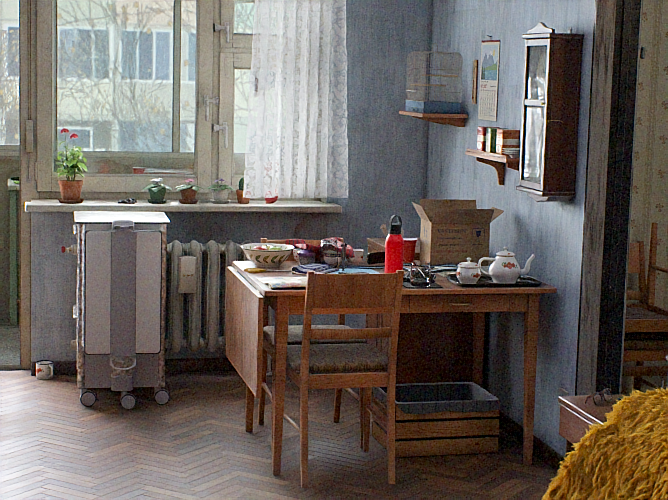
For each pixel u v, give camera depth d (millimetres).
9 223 8695
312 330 5243
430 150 7334
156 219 6483
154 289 6330
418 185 7397
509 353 6172
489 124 6425
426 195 7407
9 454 5629
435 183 7249
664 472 3271
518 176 6057
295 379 5377
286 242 6150
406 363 6351
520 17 6030
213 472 5456
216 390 6834
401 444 5725
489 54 6410
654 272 6323
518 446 5962
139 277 6309
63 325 7061
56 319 7049
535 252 5862
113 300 6287
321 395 6791
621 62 5282
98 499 5081
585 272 5366
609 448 3520
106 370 6437
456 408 5762
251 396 6054
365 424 5778
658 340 5997
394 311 5293
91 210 6869
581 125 5385
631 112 5330
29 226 7090
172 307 7016
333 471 5515
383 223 7380
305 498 5159
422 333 6350
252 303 5398
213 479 5366
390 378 5356
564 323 5555
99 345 6314
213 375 7165
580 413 4218
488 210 5934
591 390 5440
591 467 3554
